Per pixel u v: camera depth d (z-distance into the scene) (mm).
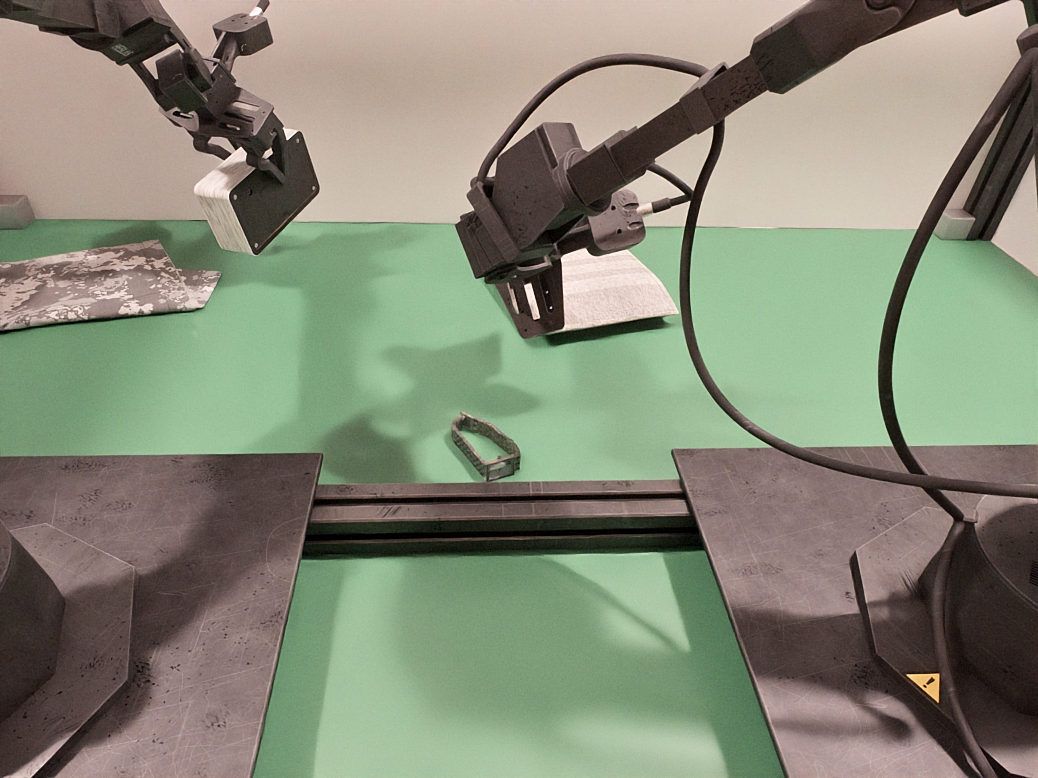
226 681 415
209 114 744
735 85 366
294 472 554
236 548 493
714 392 453
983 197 1032
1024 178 1006
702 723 455
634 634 504
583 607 521
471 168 990
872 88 956
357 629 498
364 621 504
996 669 415
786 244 1031
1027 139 982
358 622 503
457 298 868
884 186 1046
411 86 918
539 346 792
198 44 872
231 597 461
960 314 889
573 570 547
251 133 730
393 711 452
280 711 449
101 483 536
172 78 686
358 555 550
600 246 580
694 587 539
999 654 410
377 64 899
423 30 878
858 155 1014
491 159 492
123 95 903
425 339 793
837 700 422
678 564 556
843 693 425
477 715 453
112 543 492
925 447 610
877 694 426
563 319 632
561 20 881
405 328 810
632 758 435
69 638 423
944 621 412
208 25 860
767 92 951
